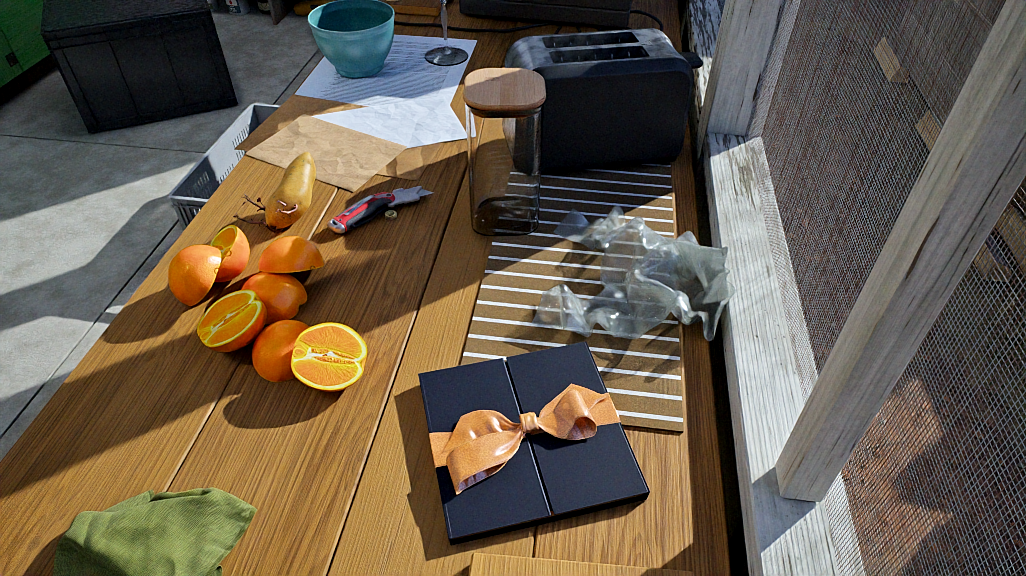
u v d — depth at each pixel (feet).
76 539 1.993
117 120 9.165
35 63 9.900
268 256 2.809
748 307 2.690
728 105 3.549
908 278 1.444
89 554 1.970
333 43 4.085
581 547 2.093
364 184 3.491
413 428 2.404
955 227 1.344
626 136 3.423
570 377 2.500
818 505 2.068
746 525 2.108
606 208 3.346
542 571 1.970
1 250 7.395
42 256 7.331
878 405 1.730
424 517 2.159
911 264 1.419
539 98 2.755
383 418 2.434
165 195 8.166
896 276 1.460
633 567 1.983
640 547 2.095
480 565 1.981
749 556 2.042
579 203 3.373
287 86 10.229
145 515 2.044
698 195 3.951
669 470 2.294
